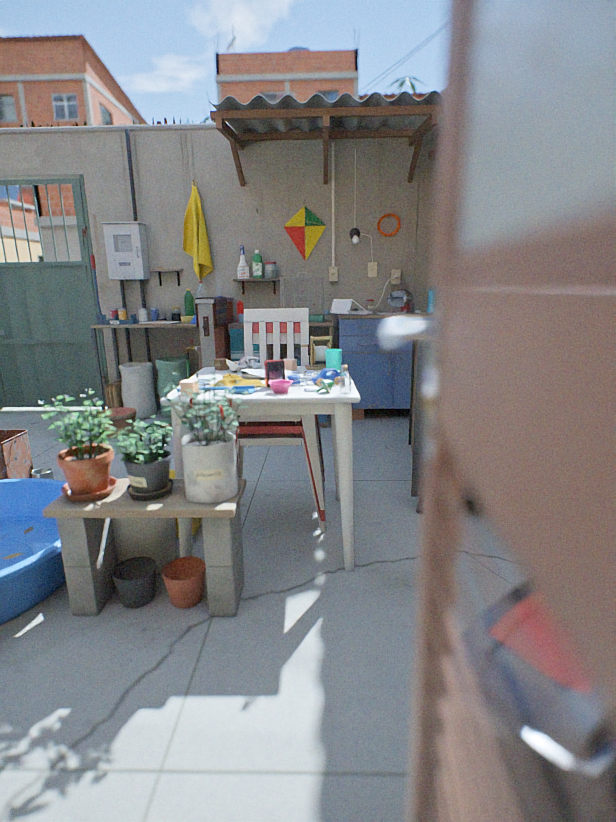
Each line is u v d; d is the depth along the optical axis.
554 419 0.212
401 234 3.976
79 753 1.138
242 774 1.083
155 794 1.043
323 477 2.553
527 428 0.243
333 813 1.000
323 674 1.360
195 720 1.220
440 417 0.472
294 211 3.947
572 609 0.194
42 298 4.189
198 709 1.252
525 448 0.246
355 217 3.948
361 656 1.424
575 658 0.231
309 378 1.951
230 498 1.544
